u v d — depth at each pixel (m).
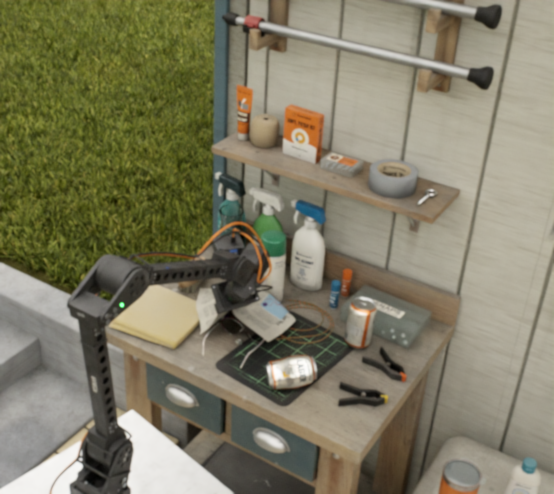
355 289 2.264
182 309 2.136
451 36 1.823
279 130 2.220
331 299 2.169
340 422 1.827
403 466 2.342
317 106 2.119
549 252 1.937
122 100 4.663
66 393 2.992
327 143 2.152
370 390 1.893
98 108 4.489
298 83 2.121
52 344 3.034
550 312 2.005
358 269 2.228
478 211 1.994
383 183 1.930
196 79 5.007
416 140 2.003
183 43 5.561
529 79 1.787
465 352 2.198
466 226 2.030
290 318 2.096
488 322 2.116
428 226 2.091
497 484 2.073
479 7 1.713
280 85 2.154
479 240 2.027
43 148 4.032
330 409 1.861
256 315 2.075
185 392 2.044
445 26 1.766
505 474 2.102
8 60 5.063
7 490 1.734
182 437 2.833
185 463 1.815
